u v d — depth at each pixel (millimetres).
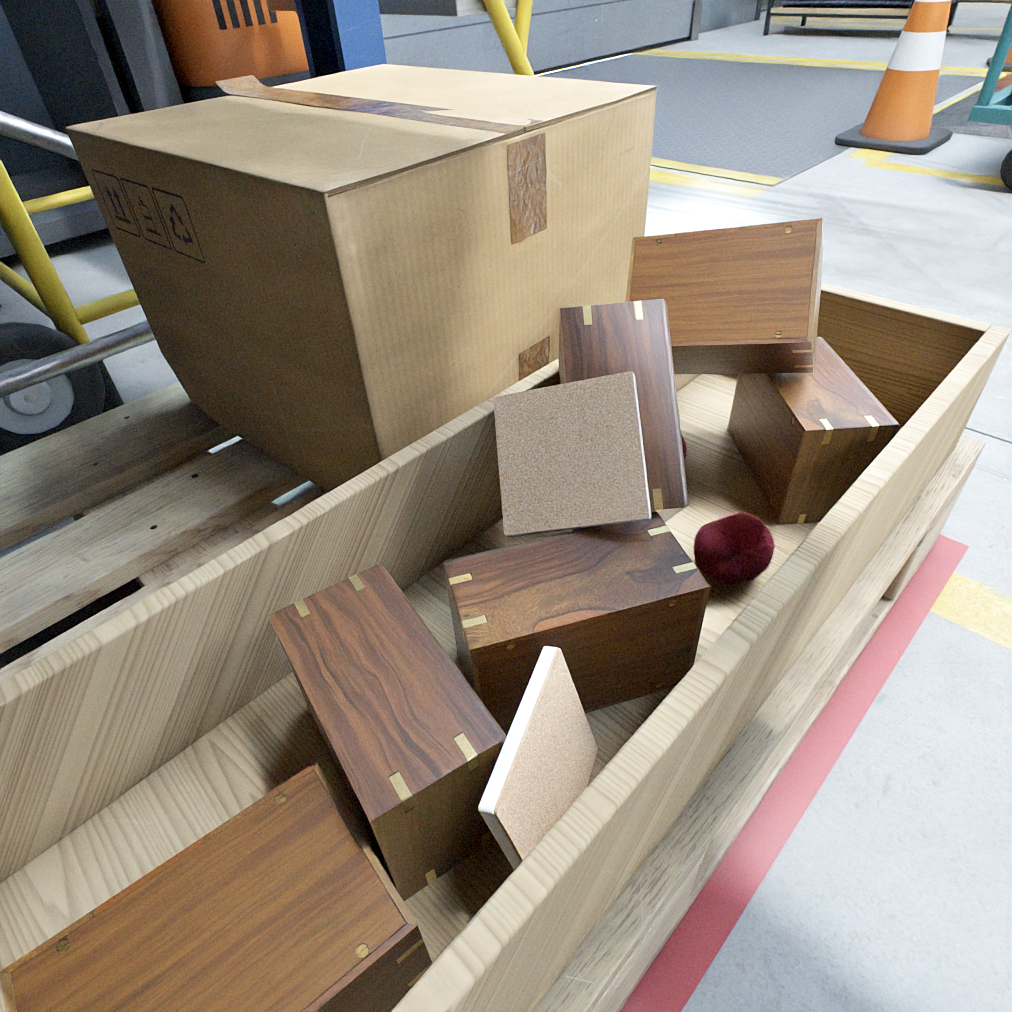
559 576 416
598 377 450
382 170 454
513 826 323
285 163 481
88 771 398
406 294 507
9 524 656
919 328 629
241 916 299
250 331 591
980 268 1354
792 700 467
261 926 296
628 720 448
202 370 720
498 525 603
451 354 572
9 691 348
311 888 307
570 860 271
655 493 453
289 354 564
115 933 297
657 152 2166
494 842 392
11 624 557
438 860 366
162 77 1619
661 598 398
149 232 626
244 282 551
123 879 387
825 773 573
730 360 567
